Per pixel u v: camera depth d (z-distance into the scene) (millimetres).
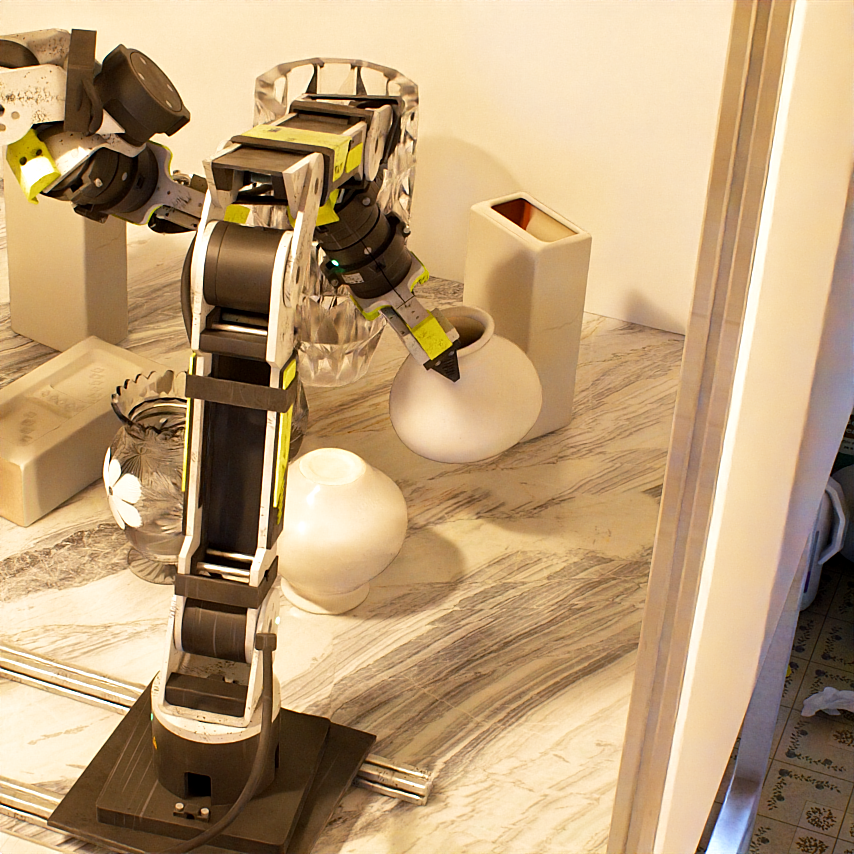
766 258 1053
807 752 2751
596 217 2133
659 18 1997
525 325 1902
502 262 1903
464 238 2202
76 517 1828
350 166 1486
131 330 2105
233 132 2236
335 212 1602
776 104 1006
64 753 1569
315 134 1463
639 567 1816
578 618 1750
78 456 1837
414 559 1806
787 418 1383
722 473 1124
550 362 1938
